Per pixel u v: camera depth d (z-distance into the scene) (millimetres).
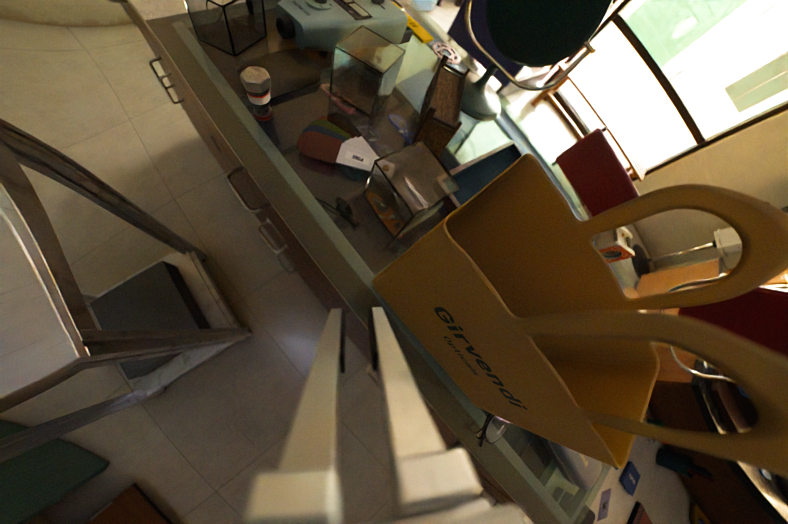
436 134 337
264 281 1060
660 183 1899
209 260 998
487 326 155
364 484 1005
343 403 1059
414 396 75
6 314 194
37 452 602
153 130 1006
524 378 161
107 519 547
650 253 2322
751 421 415
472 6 799
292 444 57
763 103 5048
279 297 1067
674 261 2140
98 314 628
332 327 105
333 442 59
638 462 604
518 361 153
